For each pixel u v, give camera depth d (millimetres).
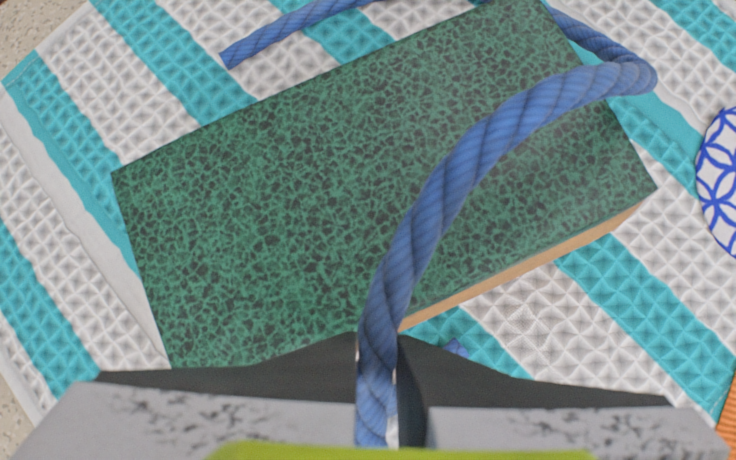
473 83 179
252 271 170
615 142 171
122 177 182
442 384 90
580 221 166
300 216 173
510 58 180
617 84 135
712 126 214
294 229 172
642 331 201
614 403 83
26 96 249
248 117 183
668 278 205
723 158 210
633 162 169
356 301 165
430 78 181
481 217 168
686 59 226
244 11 249
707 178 211
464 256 166
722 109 215
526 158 171
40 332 219
